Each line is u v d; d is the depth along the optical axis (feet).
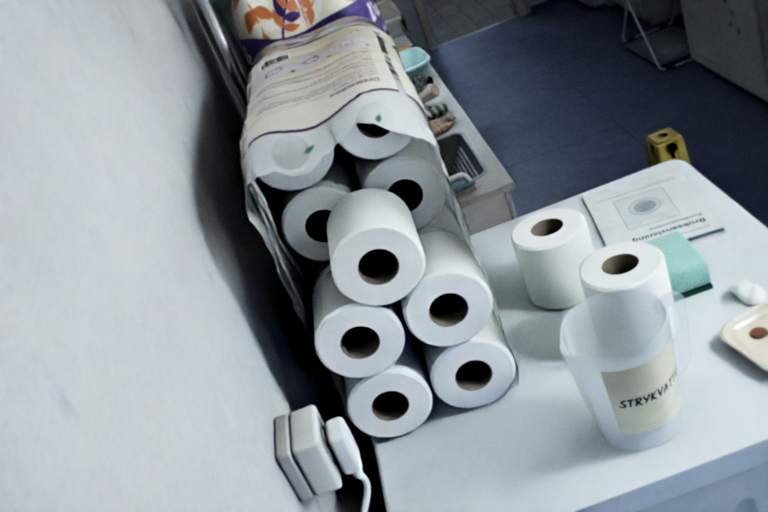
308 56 3.498
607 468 2.845
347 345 3.168
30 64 1.962
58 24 2.273
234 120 4.602
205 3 3.888
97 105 2.347
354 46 3.339
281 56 3.607
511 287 3.939
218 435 2.288
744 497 2.830
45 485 1.335
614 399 2.738
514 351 3.539
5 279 1.465
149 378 1.956
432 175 3.199
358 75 3.018
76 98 2.194
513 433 3.137
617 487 2.763
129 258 2.135
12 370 1.372
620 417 2.781
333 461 2.869
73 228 1.852
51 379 1.492
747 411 2.840
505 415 3.233
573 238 3.514
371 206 3.008
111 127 2.398
